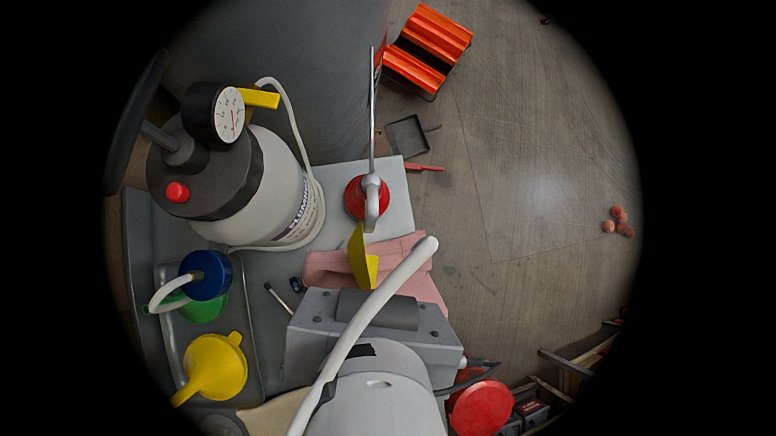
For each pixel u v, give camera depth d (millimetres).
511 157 1510
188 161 168
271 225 259
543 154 1536
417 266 101
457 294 1376
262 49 309
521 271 1424
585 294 1445
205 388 350
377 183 331
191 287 227
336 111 562
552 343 1387
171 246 439
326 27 326
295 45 327
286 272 452
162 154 164
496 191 1472
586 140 1591
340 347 104
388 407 94
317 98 473
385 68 1512
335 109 551
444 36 1423
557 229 1480
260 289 445
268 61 334
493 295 1392
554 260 1452
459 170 1467
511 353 1359
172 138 156
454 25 1374
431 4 1619
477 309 1374
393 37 1549
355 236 394
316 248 462
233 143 195
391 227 479
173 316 422
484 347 1351
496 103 1551
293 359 162
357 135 800
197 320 405
